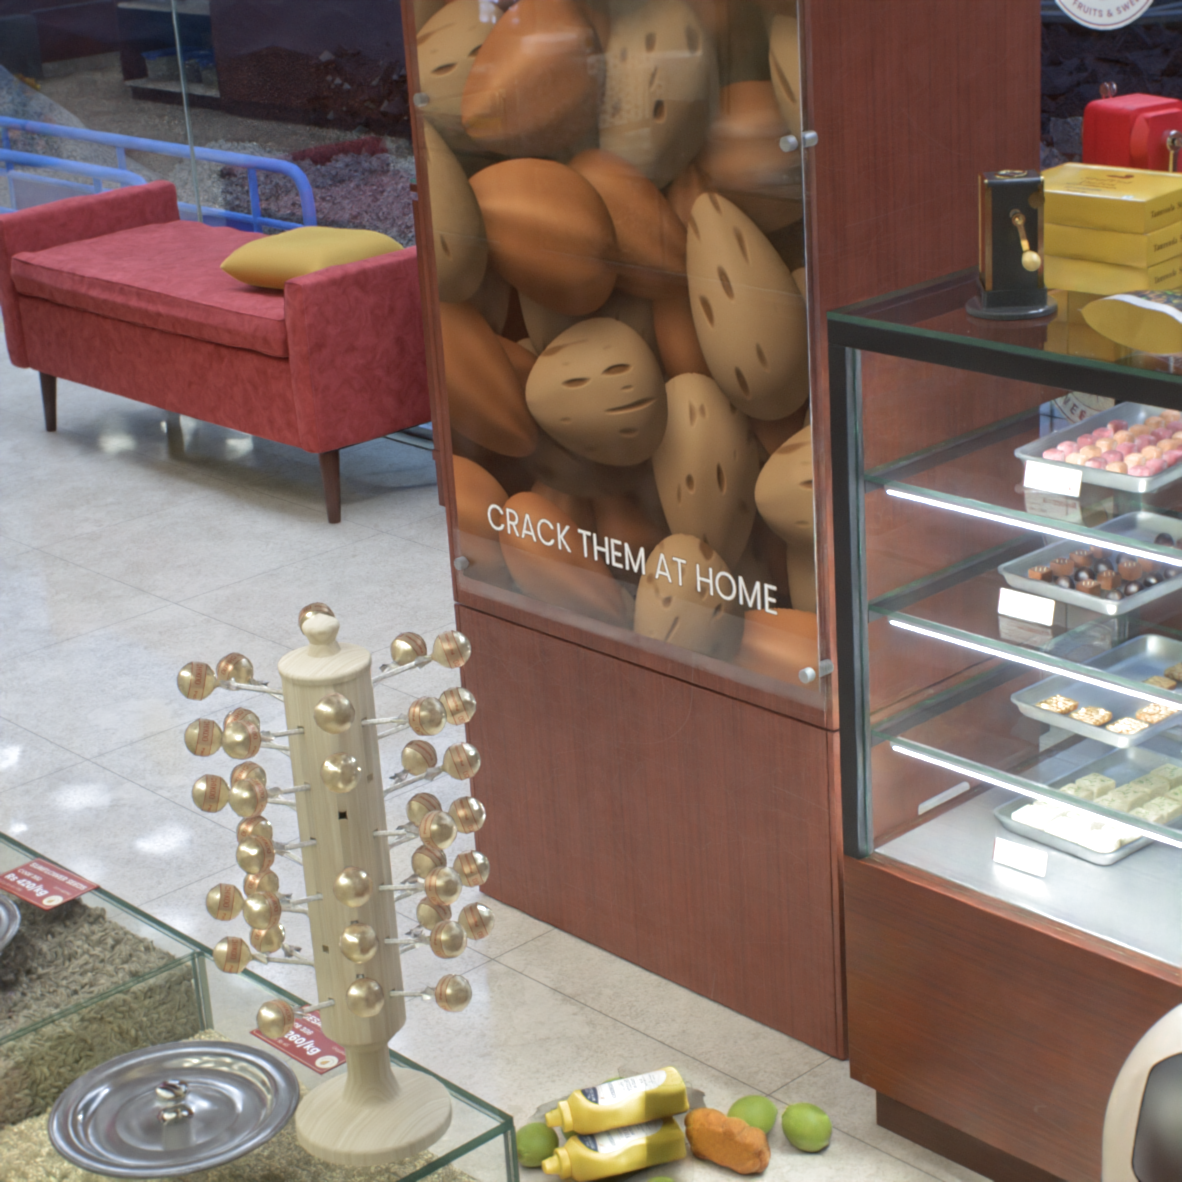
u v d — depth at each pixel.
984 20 3.269
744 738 3.521
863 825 3.226
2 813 4.559
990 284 2.908
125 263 6.532
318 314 5.785
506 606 3.851
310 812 1.703
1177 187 2.972
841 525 3.084
